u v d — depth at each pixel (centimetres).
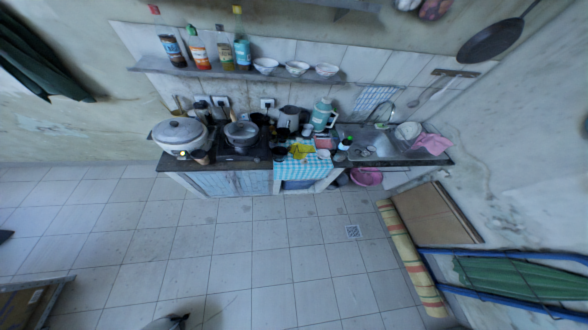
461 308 129.2
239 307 121.5
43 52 75.8
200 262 134.6
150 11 62.1
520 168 96.9
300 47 85.2
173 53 74.2
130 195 159.0
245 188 147.1
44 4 63.9
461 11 78.0
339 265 145.4
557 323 86.4
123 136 135.8
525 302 93.4
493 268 105.4
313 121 121.4
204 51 75.0
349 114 134.6
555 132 84.9
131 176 170.3
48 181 157.5
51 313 108.7
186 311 116.9
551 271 84.0
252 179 129.2
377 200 188.8
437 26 82.8
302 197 179.7
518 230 98.6
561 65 82.5
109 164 172.0
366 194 191.7
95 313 111.1
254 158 103.6
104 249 132.0
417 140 124.2
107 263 127.1
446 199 129.7
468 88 119.9
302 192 175.8
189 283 126.0
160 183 169.7
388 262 151.7
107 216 146.1
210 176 117.2
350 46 87.0
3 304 90.0
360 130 138.9
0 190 148.0
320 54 89.3
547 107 87.0
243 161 106.4
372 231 166.9
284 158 103.5
